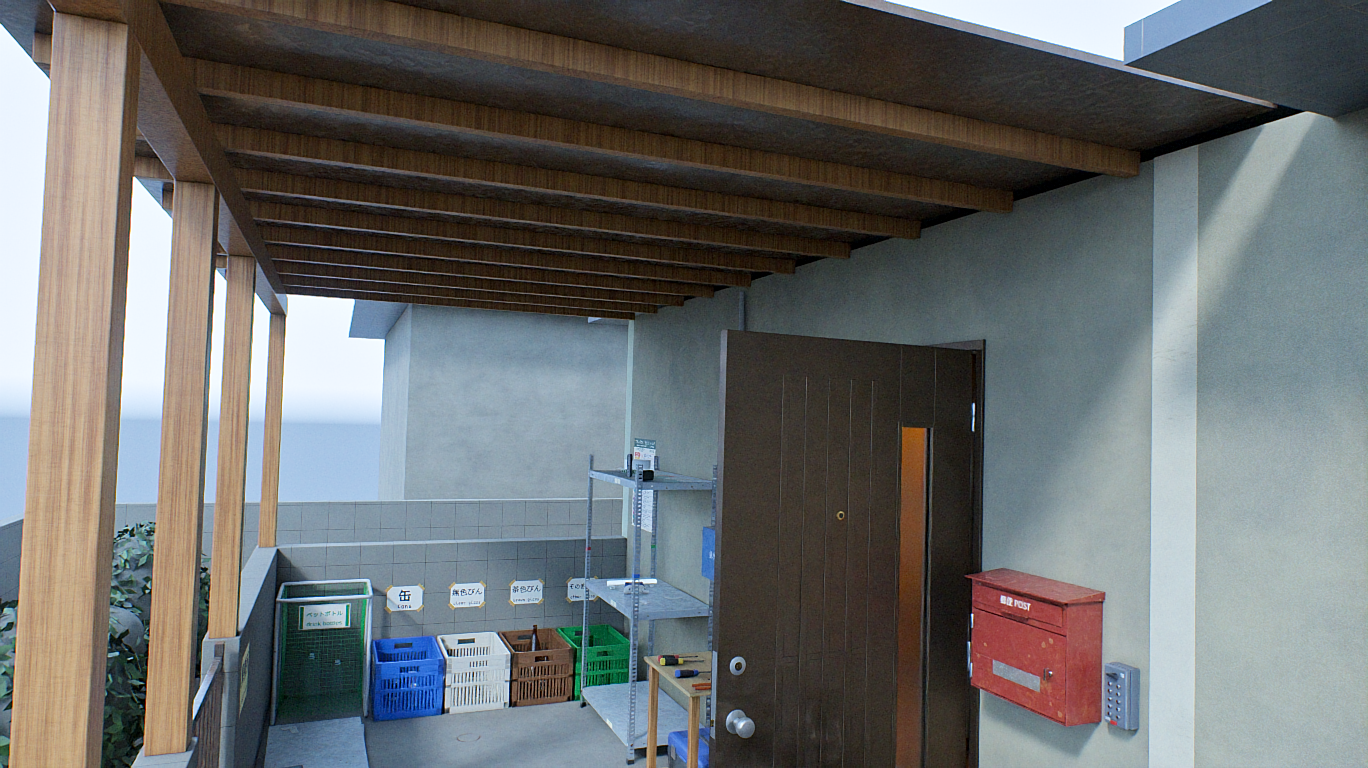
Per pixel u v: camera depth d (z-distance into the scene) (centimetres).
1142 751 220.0
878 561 262.2
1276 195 193.4
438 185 283.8
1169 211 218.3
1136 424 225.8
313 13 151.2
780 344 247.3
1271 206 194.3
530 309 584.0
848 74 183.0
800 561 248.9
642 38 168.5
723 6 154.4
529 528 751.9
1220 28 144.1
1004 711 265.1
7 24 170.8
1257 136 198.0
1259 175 197.1
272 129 231.1
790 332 400.9
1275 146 194.0
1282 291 191.2
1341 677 176.8
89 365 123.9
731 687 237.4
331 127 228.0
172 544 213.3
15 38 177.3
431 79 192.7
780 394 246.9
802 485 249.8
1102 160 223.0
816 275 381.2
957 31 161.5
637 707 491.8
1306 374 185.7
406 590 550.9
